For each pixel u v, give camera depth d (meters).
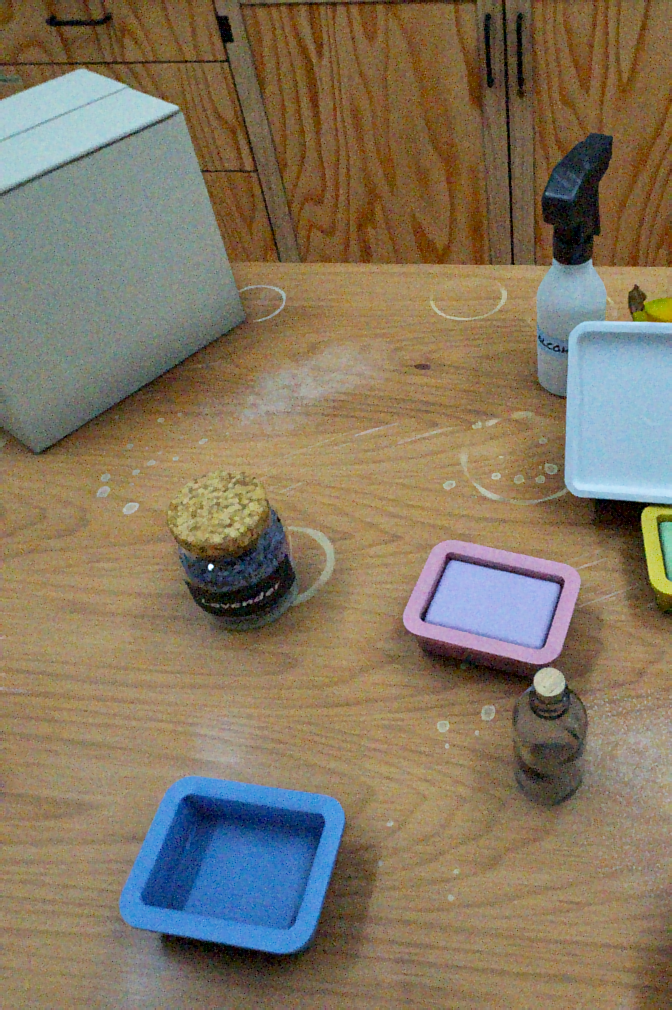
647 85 1.728
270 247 2.092
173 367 0.756
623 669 0.527
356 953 0.426
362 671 0.536
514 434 0.676
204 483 0.535
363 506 0.631
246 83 1.799
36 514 0.642
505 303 0.797
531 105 1.774
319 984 0.417
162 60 1.787
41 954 0.432
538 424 0.682
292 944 0.400
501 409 0.696
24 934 0.439
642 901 0.436
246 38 1.732
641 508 0.616
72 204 0.618
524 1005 0.407
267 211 2.025
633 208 1.924
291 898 0.441
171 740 0.510
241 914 0.437
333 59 1.751
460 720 0.509
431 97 1.788
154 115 0.642
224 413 0.710
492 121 1.806
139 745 0.508
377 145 1.876
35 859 0.465
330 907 0.441
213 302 0.756
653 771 0.482
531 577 0.549
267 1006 0.412
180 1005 0.414
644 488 0.578
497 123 1.808
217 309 0.763
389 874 0.451
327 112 1.833
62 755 0.507
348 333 0.777
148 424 0.705
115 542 0.619
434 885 0.446
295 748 0.502
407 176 1.922
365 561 0.595
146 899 0.425
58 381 0.669
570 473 0.581
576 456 0.585
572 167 0.577
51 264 0.624
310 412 0.706
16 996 0.420
